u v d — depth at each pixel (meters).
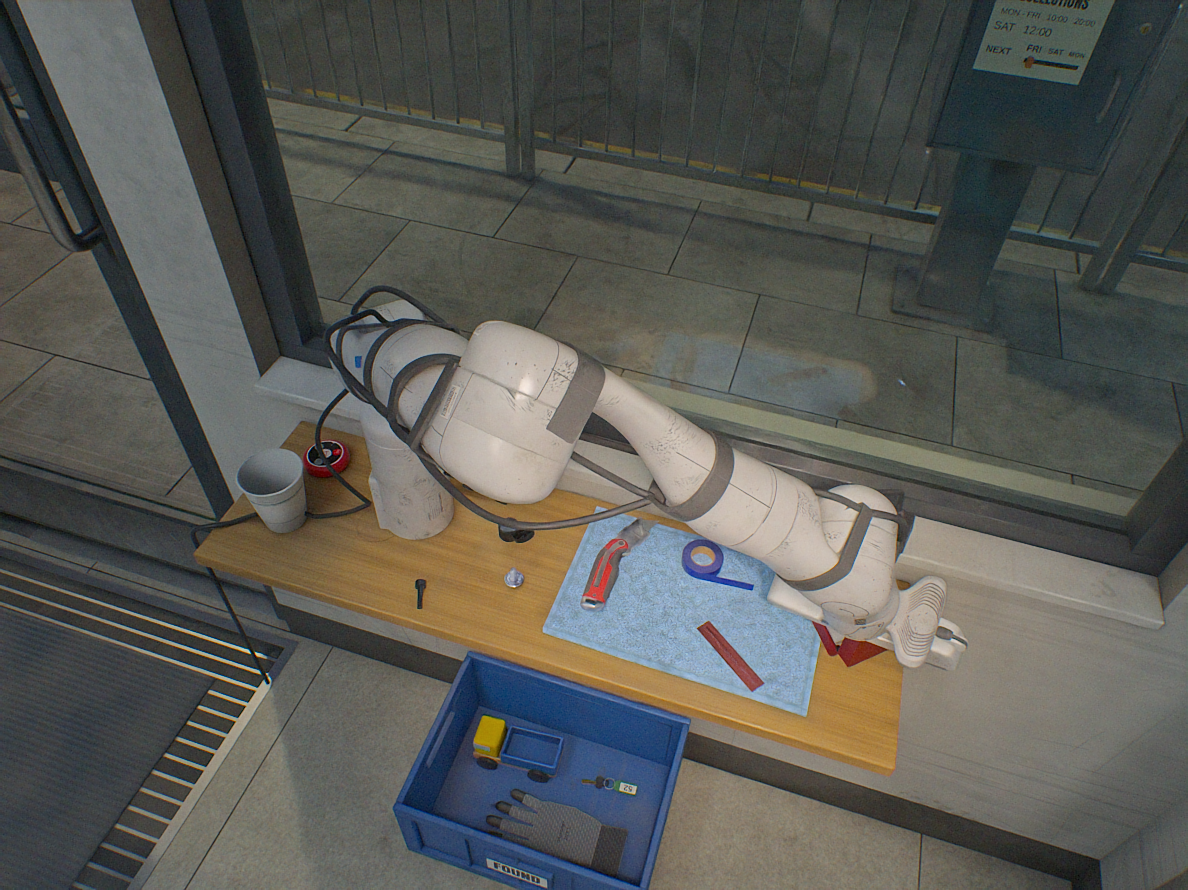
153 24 0.890
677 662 1.002
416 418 0.616
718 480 0.599
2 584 1.858
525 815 1.532
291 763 1.613
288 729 1.658
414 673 1.749
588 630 1.027
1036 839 1.456
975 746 1.317
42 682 1.699
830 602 0.679
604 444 0.682
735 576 1.088
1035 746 1.269
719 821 1.567
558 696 1.560
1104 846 1.404
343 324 0.805
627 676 0.992
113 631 1.789
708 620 1.042
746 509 0.615
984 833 1.495
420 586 1.054
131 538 1.858
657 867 1.509
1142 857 1.311
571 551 1.112
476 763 1.612
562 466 0.556
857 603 0.667
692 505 0.604
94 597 1.844
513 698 1.623
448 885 1.477
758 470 0.628
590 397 0.538
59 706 1.666
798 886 1.496
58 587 1.858
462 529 1.130
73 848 1.490
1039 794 1.356
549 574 1.086
